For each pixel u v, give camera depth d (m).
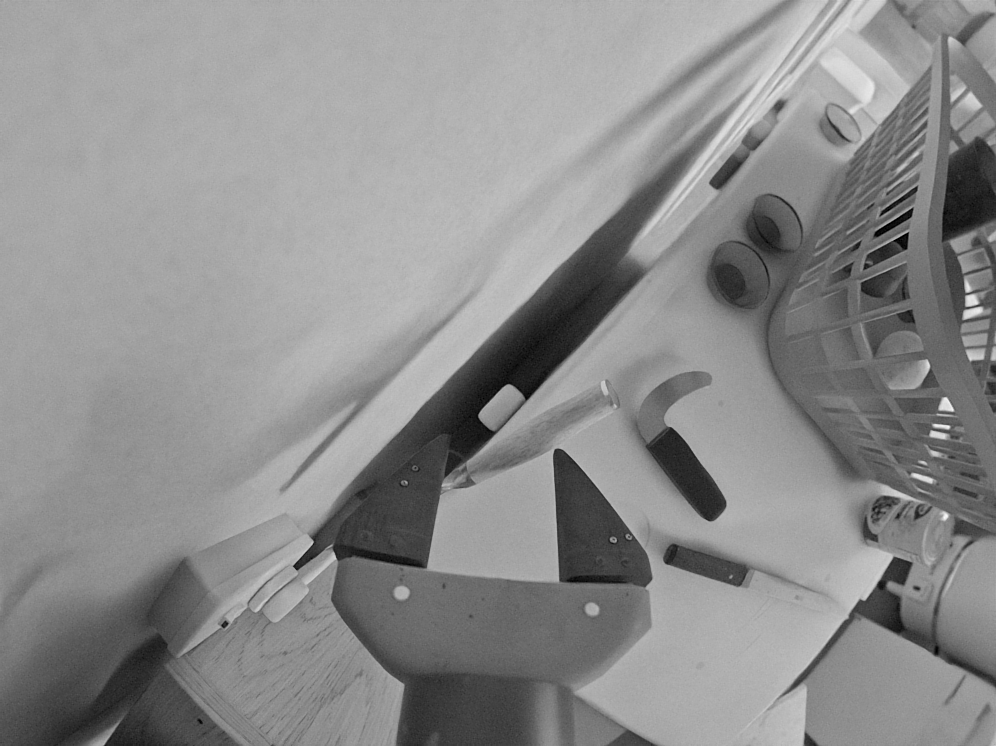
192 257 0.058
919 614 0.847
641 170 0.336
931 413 0.325
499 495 0.358
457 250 0.165
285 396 0.134
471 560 0.352
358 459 0.331
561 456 0.205
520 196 0.170
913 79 1.434
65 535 0.061
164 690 0.130
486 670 0.101
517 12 0.069
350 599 0.113
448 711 0.082
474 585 0.126
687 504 0.356
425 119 0.082
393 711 0.244
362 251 0.108
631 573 0.142
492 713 0.081
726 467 0.359
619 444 0.362
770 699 0.329
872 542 0.329
